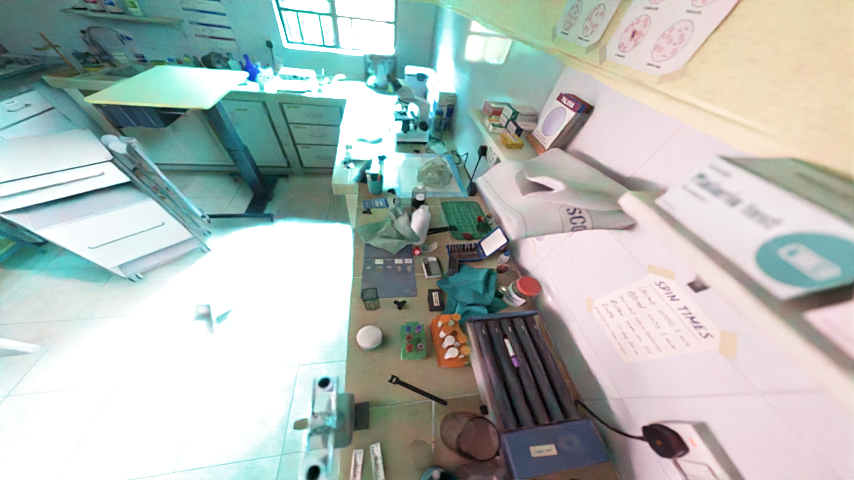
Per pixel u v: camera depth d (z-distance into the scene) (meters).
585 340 0.616
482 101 1.168
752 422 0.338
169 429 1.105
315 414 0.366
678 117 0.409
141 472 1.007
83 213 1.192
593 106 0.570
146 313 1.438
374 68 2.054
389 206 1.076
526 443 0.480
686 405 0.412
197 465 1.038
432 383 0.619
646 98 0.456
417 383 0.615
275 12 1.892
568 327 0.671
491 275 0.832
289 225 2.043
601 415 0.577
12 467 0.979
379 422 0.553
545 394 0.552
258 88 1.887
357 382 0.602
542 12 0.747
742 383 0.347
